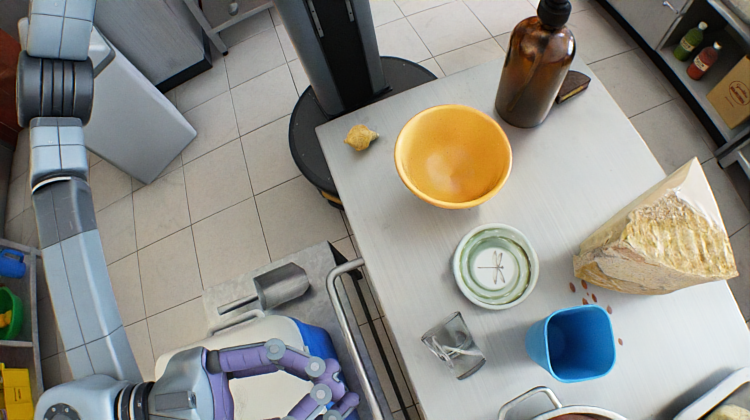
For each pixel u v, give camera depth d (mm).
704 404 281
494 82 473
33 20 300
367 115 485
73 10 328
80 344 325
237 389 510
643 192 390
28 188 1781
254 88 1666
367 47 995
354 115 488
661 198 276
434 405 355
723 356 308
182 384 273
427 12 1666
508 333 367
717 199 1140
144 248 1474
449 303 389
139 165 1456
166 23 1348
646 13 1230
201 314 1330
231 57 1776
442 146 424
